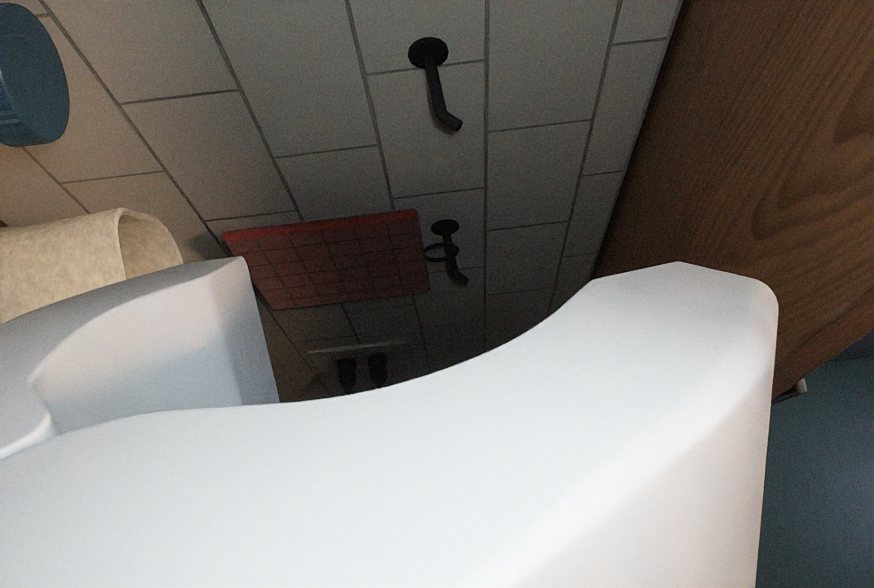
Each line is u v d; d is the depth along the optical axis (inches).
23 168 19.92
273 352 35.36
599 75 18.96
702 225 17.67
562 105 19.95
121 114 18.33
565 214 25.71
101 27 15.70
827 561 45.59
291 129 19.62
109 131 18.88
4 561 2.34
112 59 16.58
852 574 45.26
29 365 3.62
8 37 11.04
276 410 2.99
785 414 48.95
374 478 2.52
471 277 29.79
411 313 32.67
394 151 21.07
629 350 3.22
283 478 2.58
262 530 2.34
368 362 36.69
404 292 27.47
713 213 16.88
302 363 37.31
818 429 48.50
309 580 2.13
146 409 4.58
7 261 15.25
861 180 10.92
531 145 21.55
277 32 16.37
